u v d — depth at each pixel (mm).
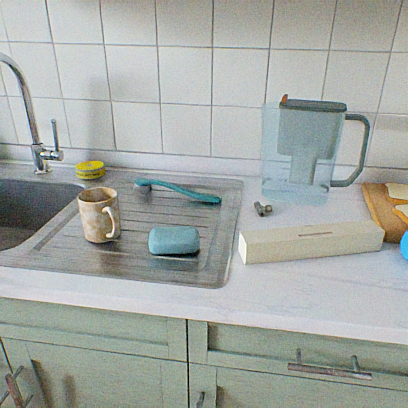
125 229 795
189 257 707
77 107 1086
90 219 715
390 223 795
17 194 1054
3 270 652
